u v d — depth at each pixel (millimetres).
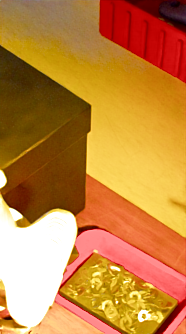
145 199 1071
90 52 996
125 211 1042
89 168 1115
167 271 957
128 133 1027
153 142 1006
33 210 959
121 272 967
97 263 974
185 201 1023
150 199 1065
